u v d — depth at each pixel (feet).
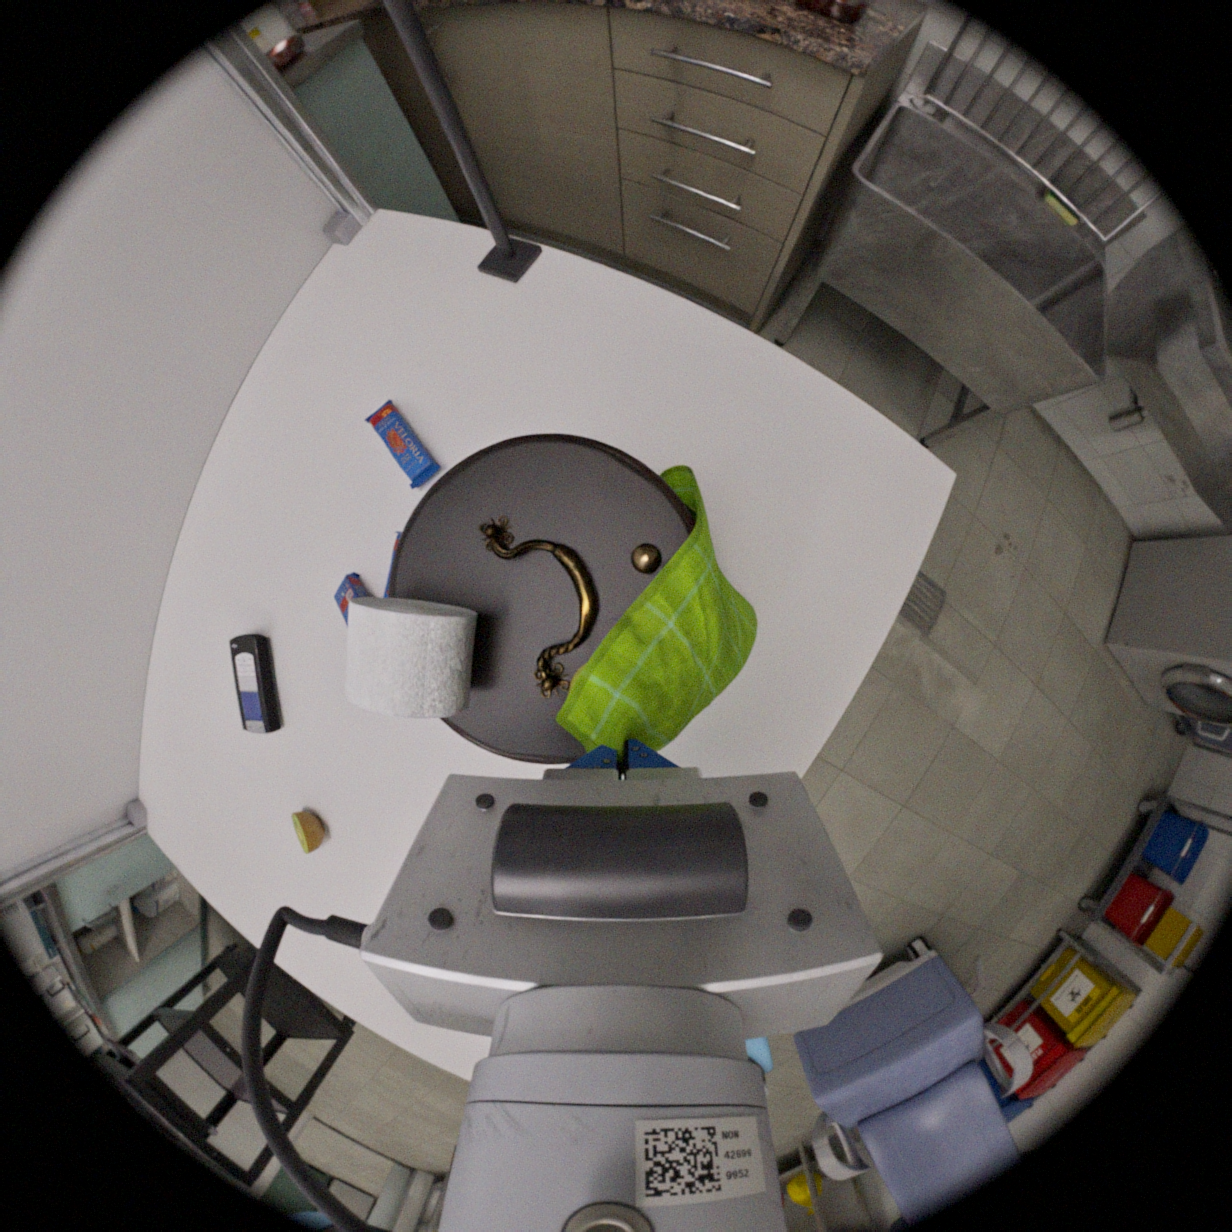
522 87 1.563
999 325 1.690
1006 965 3.618
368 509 1.487
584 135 1.903
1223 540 1.731
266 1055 3.282
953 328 2.007
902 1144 1.775
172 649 1.601
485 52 1.278
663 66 1.185
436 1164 4.644
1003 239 1.824
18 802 0.749
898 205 1.443
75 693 1.135
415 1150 4.629
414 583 0.828
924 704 3.635
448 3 0.821
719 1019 0.201
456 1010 0.251
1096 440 2.902
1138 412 1.836
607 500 0.797
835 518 1.383
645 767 0.532
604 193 2.451
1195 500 2.012
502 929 0.273
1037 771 3.538
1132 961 2.210
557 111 1.733
